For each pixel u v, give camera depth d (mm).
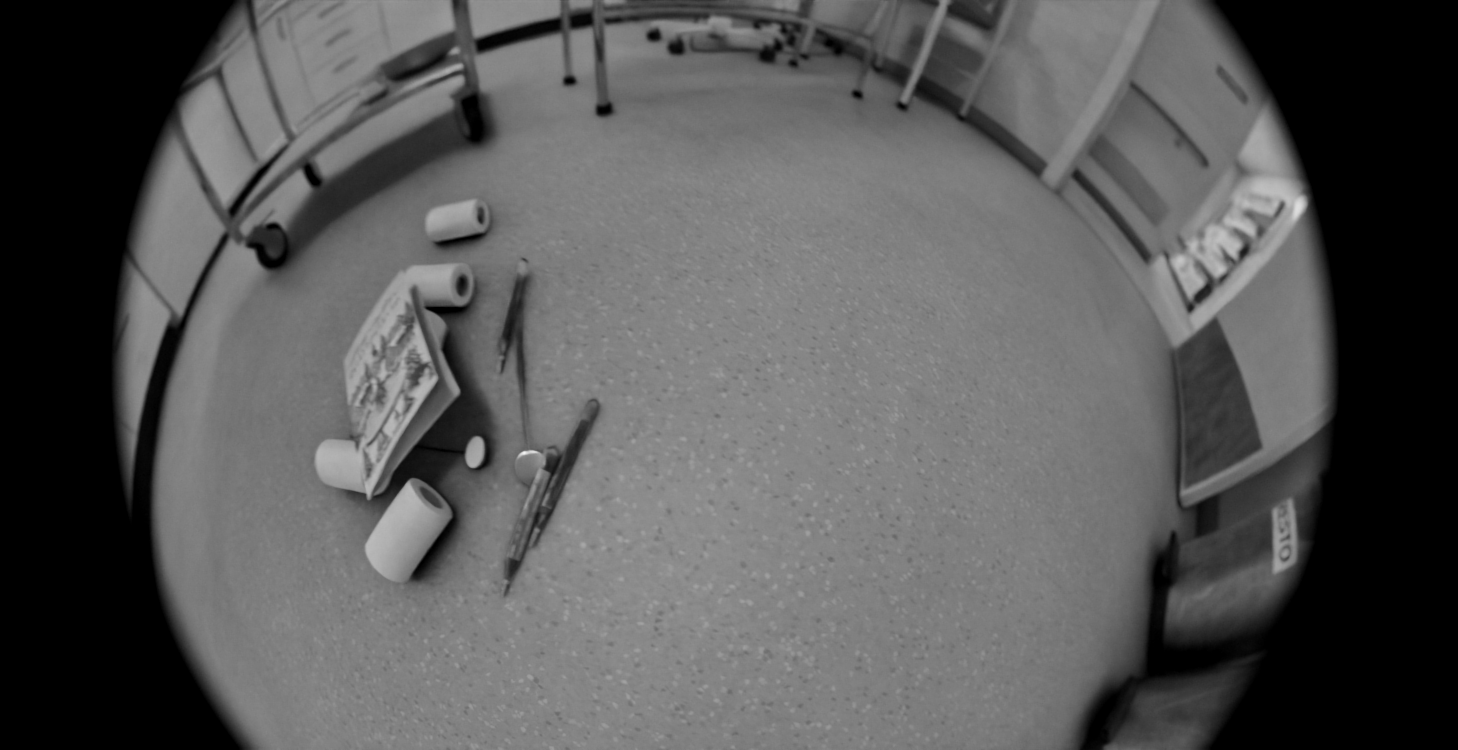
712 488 252
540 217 371
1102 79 423
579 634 187
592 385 278
